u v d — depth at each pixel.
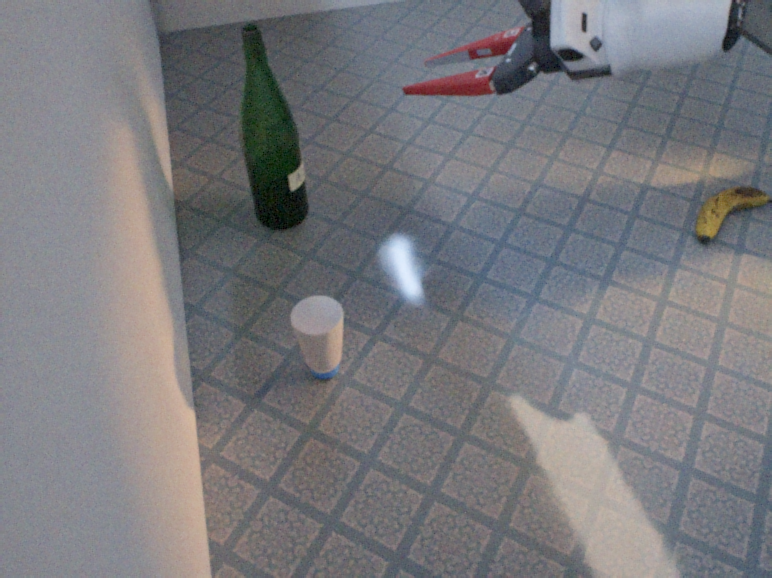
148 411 0.537
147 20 1.259
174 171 1.099
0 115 0.344
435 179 1.083
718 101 1.251
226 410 0.778
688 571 0.649
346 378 0.810
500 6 1.537
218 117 1.211
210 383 0.805
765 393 0.794
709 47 0.640
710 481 0.715
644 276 0.930
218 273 0.935
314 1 1.497
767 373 0.814
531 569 0.651
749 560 0.656
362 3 1.534
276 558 0.659
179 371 0.734
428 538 0.673
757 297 0.903
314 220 1.013
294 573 0.649
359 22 1.479
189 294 0.907
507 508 0.695
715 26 0.624
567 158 1.124
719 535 0.674
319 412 0.777
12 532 0.254
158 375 0.611
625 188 1.067
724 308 0.889
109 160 0.605
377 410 0.779
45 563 0.278
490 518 0.688
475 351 0.839
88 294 0.437
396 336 0.856
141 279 0.633
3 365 0.281
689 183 1.077
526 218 1.016
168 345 0.701
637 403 0.785
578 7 0.668
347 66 1.341
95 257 0.477
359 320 0.874
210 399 0.789
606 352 0.837
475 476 0.720
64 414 0.341
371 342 0.849
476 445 0.747
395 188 1.067
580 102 1.247
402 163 1.113
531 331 0.861
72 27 0.569
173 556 0.509
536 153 1.133
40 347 0.329
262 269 0.940
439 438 0.753
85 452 0.361
